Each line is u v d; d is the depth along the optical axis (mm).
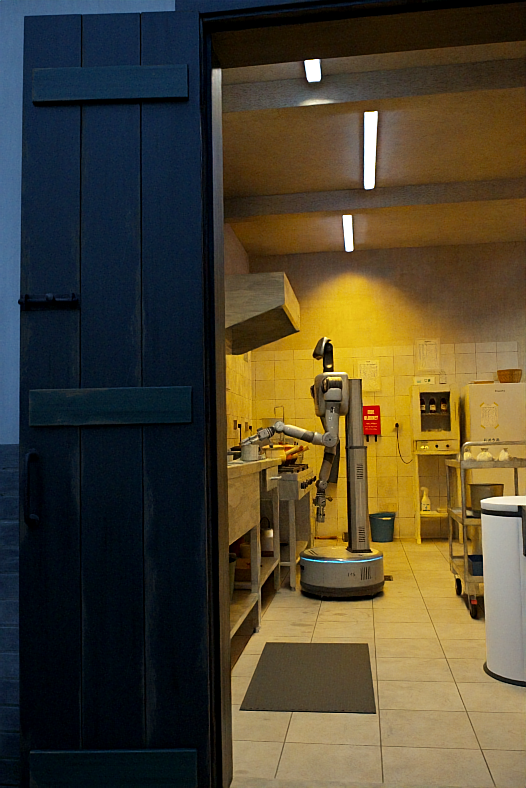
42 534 1667
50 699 1638
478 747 2072
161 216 1723
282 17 1809
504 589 2647
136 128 1741
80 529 1670
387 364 6871
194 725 1631
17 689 1766
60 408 1674
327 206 5331
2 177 1874
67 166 1735
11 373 1829
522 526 2611
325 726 2260
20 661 1645
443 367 6789
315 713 2372
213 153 1837
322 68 3584
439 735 2166
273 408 7008
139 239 1719
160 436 1683
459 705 2412
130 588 1656
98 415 1672
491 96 3586
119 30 1761
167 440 1682
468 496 6333
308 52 1976
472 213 5925
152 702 1636
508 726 2220
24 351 1700
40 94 1733
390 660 2938
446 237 6612
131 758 1612
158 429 1684
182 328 1702
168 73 1735
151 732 1630
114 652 1645
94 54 1756
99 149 1737
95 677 1641
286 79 3684
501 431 6095
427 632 3360
